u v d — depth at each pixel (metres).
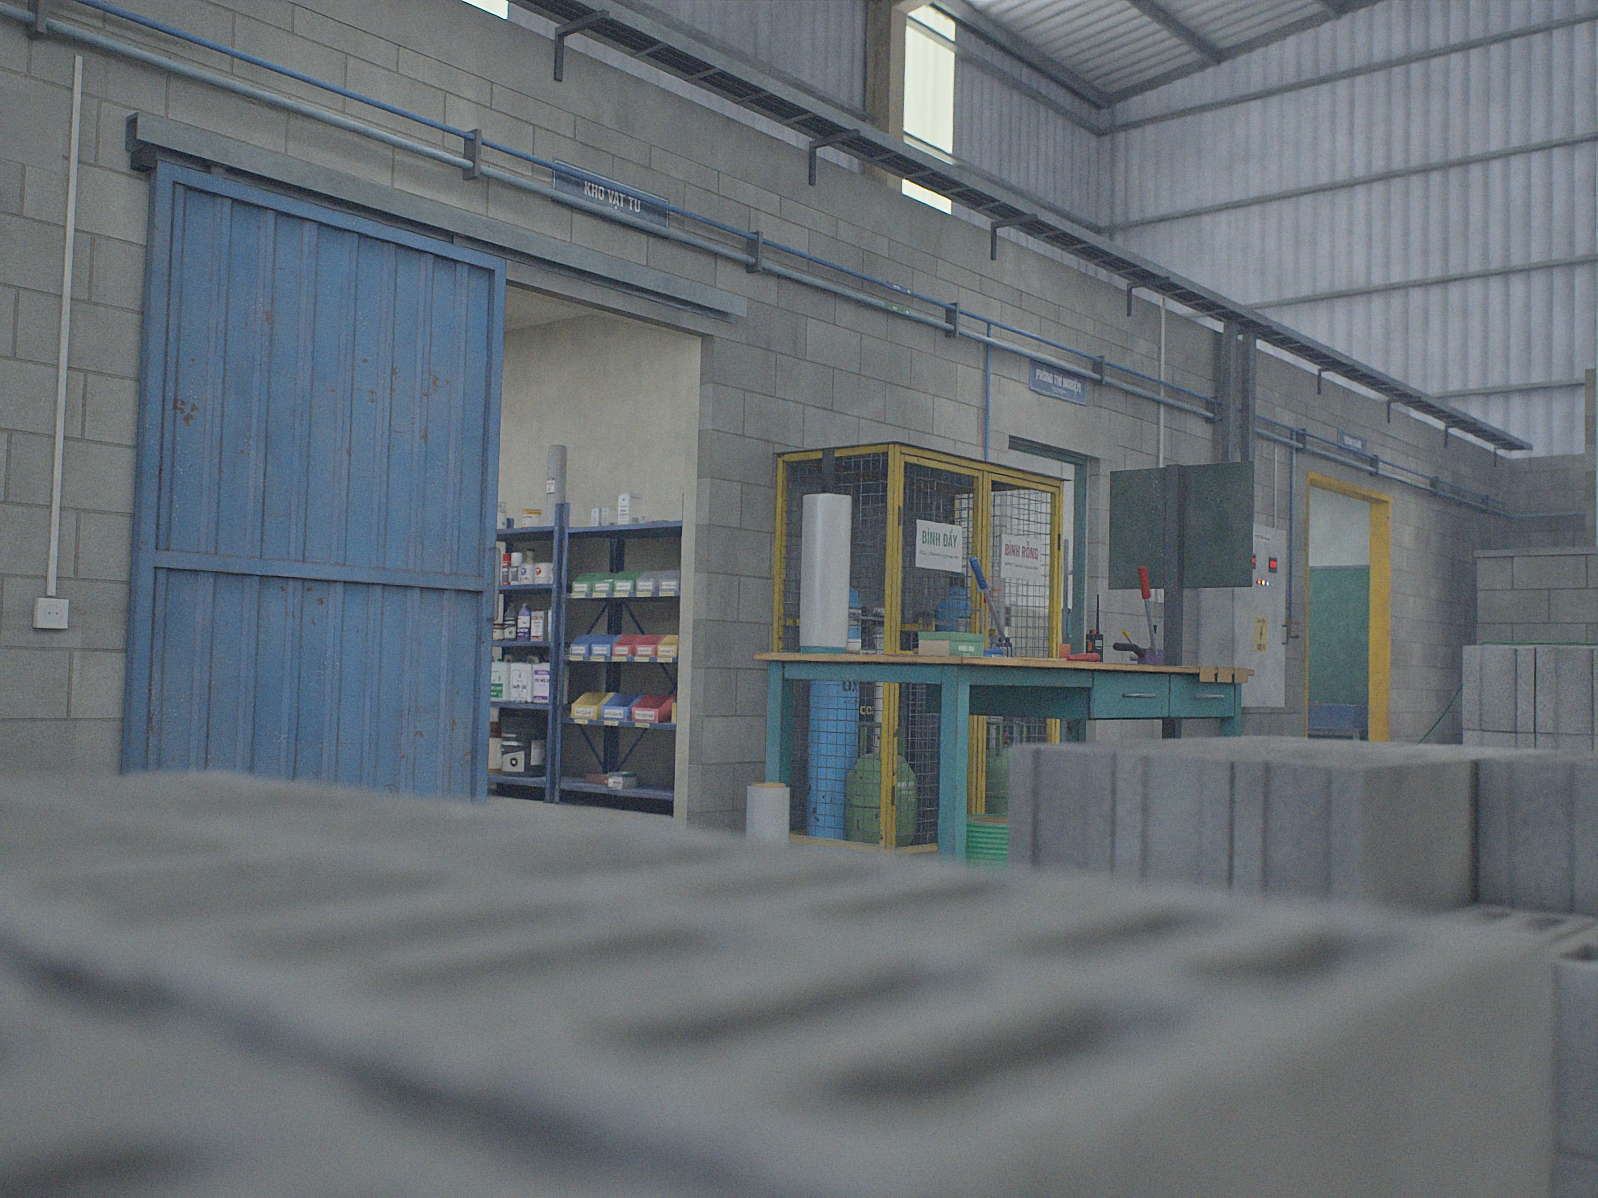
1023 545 6.986
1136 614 9.159
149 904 0.528
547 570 8.991
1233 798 1.768
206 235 4.590
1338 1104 0.383
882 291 7.246
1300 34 17.050
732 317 6.415
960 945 0.474
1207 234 17.627
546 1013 0.366
